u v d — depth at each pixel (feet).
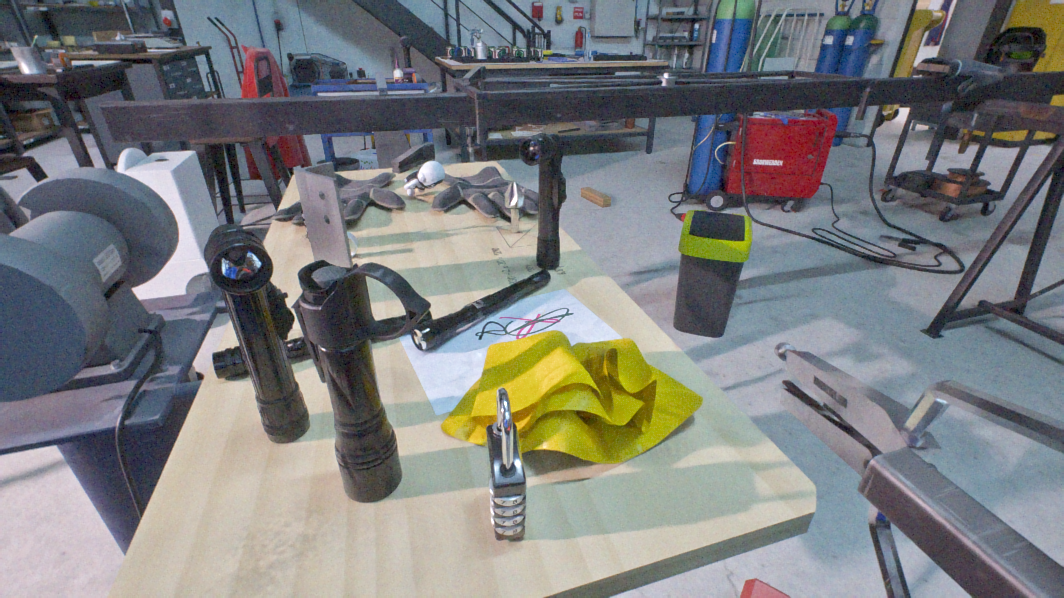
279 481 0.992
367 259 1.924
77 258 1.890
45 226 1.933
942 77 6.174
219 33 19.435
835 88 5.765
